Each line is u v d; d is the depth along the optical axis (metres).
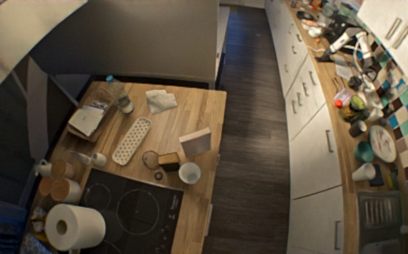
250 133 1.877
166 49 0.941
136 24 0.810
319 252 0.759
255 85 2.246
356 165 0.736
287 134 1.847
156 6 0.706
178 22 0.773
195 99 1.005
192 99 1.006
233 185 1.596
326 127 1.010
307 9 1.749
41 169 0.691
